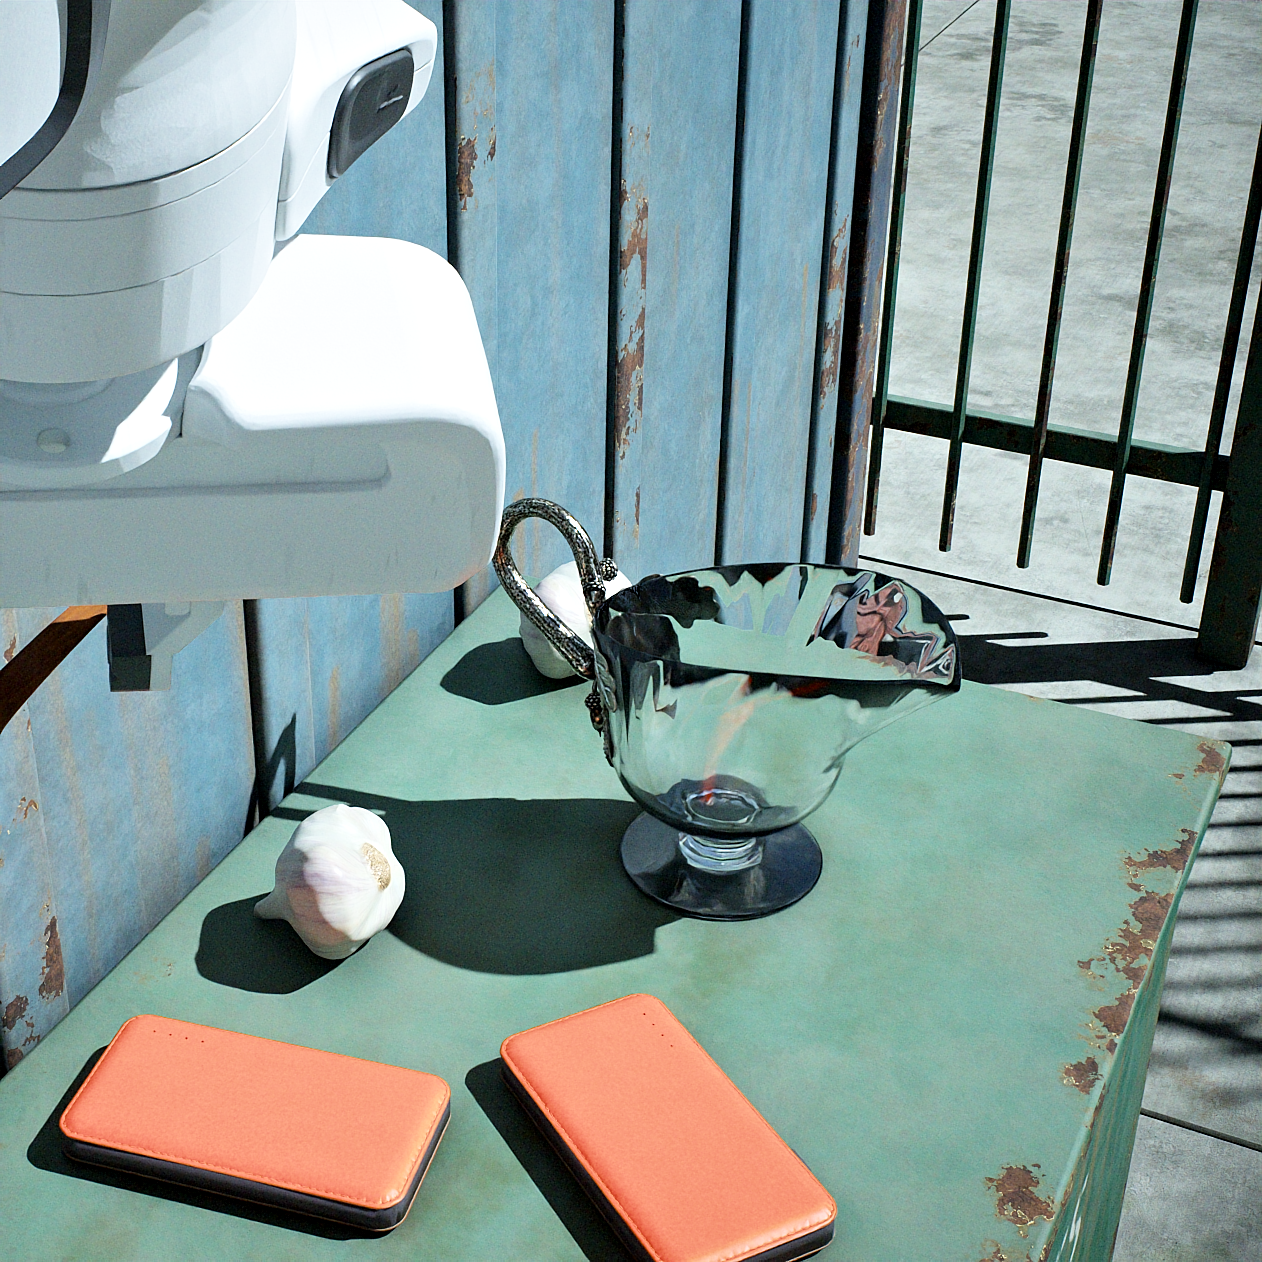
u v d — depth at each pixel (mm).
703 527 1509
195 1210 785
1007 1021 862
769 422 1593
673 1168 773
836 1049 851
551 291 1185
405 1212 774
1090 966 891
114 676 519
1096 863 951
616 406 1295
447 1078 842
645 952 906
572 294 1212
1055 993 876
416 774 1025
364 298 449
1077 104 2763
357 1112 802
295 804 1006
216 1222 779
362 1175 774
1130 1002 871
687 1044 831
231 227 379
